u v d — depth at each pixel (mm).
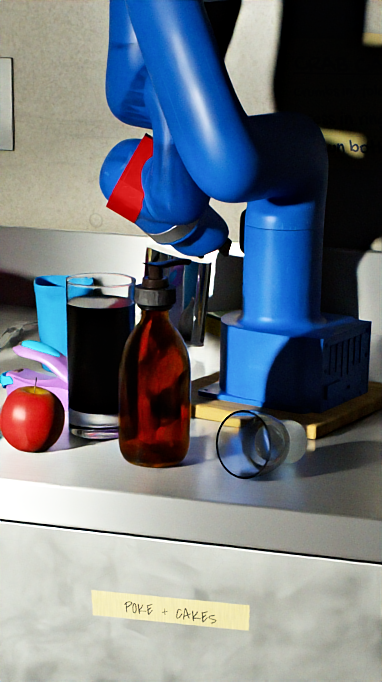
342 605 1549
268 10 2095
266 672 1592
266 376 1776
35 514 1594
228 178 1658
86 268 2251
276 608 1568
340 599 1548
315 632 1565
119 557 1594
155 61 1659
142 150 1826
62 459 1650
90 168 2222
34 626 1643
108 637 1625
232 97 1643
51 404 1648
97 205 2235
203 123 1647
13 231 2262
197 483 1588
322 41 2086
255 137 1656
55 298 1913
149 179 1816
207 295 2021
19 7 2178
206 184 1673
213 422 1780
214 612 1586
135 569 1594
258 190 1682
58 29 2173
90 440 1711
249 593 1570
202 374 1966
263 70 2120
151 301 1579
